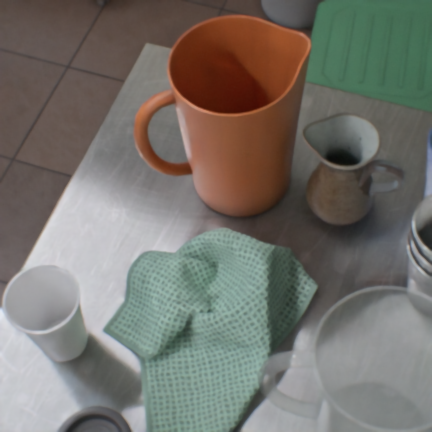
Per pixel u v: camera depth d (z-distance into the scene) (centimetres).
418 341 87.1
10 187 208.1
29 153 212.8
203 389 85.5
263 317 84.4
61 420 85.2
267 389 85.5
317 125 86.8
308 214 95.2
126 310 90.3
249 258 86.7
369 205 91.8
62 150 212.7
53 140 214.3
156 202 97.1
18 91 222.8
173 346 88.1
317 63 163.6
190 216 95.9
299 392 85.2
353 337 87.7
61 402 86.1
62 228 96.1
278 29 83.9
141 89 105.3
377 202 95.4
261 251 87.0
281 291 87.6
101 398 86.1
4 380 87.6
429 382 84.9
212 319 85.1
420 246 78.2
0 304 192.7
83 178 99.3
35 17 235.4
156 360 87.4
